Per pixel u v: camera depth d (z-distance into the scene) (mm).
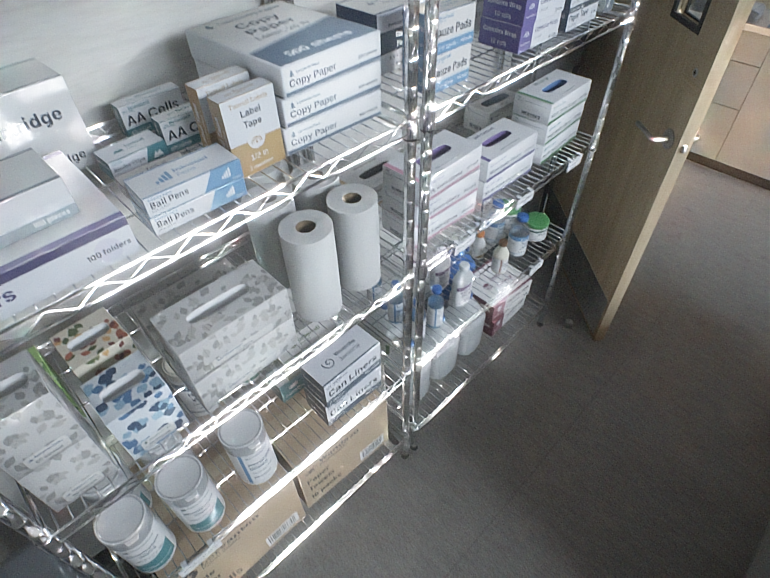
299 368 1413
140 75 972
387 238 1879
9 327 588
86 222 630
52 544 809
